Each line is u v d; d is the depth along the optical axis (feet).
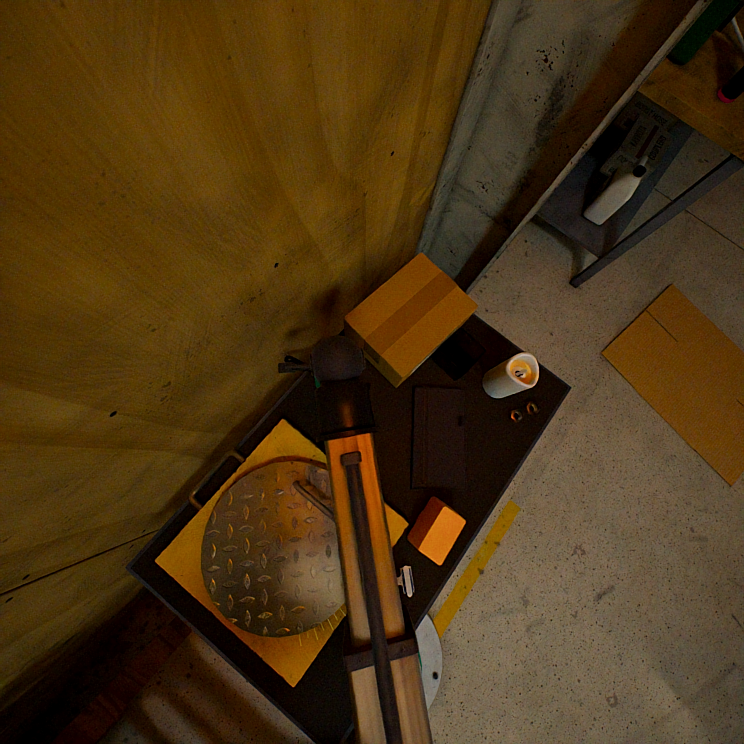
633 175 4.506
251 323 1.825
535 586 4.679
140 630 4.126
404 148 1.939
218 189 1.080
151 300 1.155
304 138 1.241
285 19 0.898
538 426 2.610
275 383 2.826
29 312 0.856
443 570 2.298
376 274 3.141
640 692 4.487
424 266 2.409
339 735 2.024
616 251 4.896
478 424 2.568
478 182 2.900
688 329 5.911
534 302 5.767
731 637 4.765
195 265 1.214
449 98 1.988
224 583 2.044
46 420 1.125
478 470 2.484
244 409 2.625
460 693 4.288
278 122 1.099
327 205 1.669
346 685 2.088
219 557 2.075
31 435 1.116
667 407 5.510
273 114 1.063
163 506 2.573
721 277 6.280
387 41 1.262
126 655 4.053
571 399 5.403
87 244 0.863
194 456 2.418
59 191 0.741
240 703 4.047
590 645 4.566
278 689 2.050
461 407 2.528
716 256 6.388
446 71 1.756
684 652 4.658
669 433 5.424
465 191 3.065
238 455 2.300
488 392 2.602
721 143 3.304
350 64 1.187
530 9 1.828
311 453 2.337
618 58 1.758
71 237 0.822
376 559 1.223
